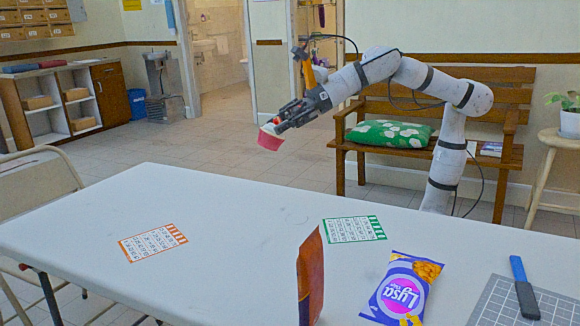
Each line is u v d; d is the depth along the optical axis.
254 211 1.168
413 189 2.935
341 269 0.893
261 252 0.972
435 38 2.536
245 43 7.422
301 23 4.977
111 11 5.085
